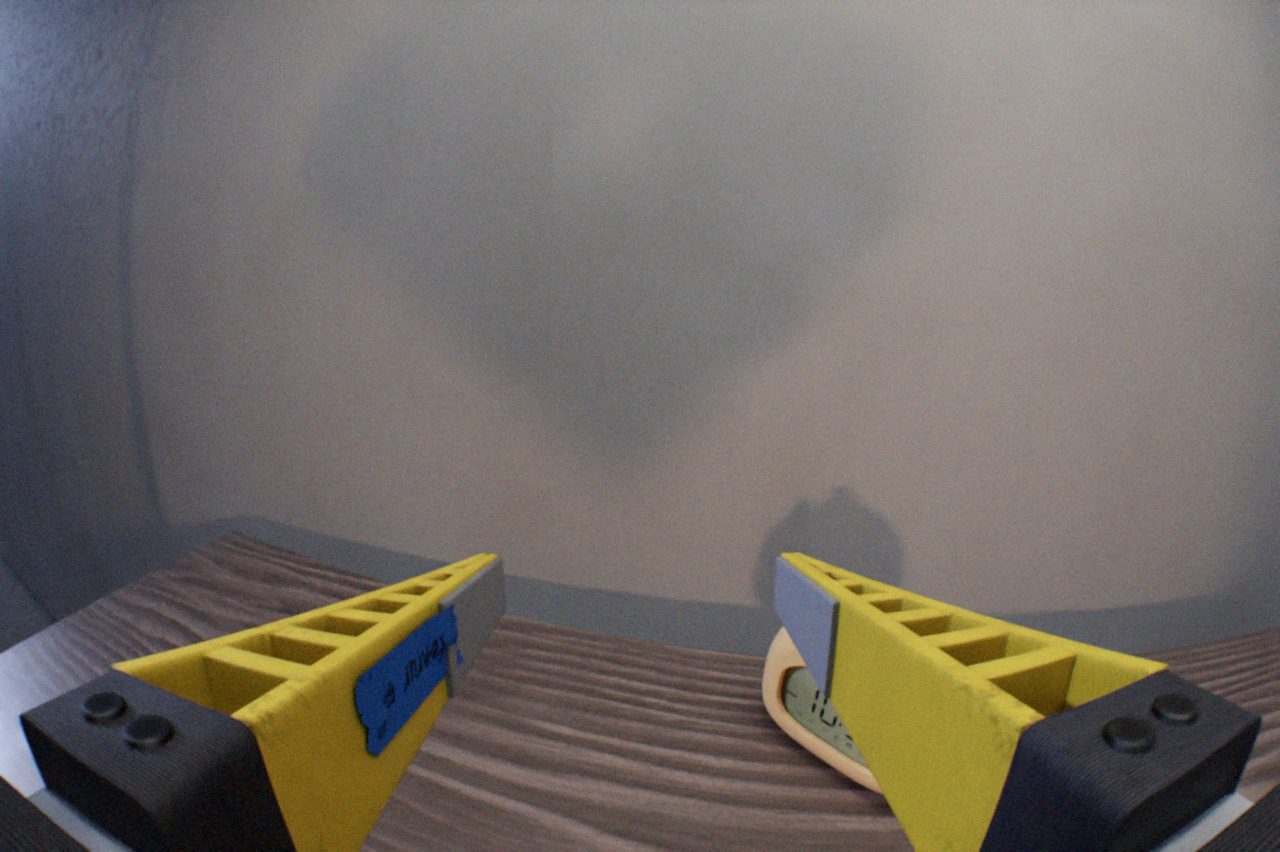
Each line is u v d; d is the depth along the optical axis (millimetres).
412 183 406
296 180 429
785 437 393
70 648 228
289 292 457
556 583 464
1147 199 279
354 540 508
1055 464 349
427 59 378
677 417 406
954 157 318
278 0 387
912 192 332
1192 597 331
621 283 392
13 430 807
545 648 352
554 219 390
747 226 363
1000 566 377
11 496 940
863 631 57
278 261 453
